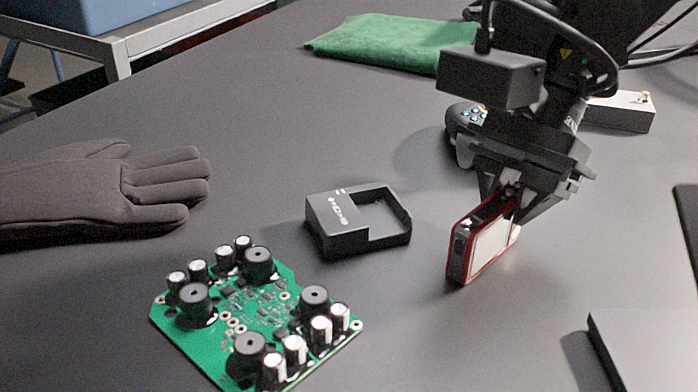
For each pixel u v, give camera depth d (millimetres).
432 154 679
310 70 875
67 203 513
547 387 411
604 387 413
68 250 511
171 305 456
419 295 482
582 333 455
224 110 752
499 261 523
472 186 625
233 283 480
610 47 450
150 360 416
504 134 495
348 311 433
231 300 464
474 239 464
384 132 719
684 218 327
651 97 843
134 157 602
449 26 963
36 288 471
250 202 583
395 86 838
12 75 2932
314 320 425
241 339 403
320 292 444
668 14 1204
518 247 541
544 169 519
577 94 495
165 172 578
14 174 537
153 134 691
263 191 601
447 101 803
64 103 1344
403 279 498
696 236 323
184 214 534
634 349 420
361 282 493
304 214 570
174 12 1192
